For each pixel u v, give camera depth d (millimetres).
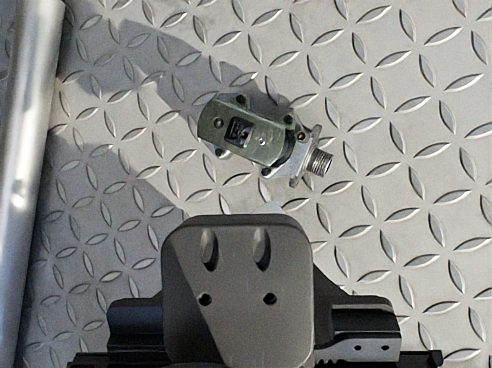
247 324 146
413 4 371
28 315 502
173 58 436
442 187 371
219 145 349
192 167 435
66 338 488
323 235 401
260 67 411
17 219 456
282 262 144
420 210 376
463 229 368
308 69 398
